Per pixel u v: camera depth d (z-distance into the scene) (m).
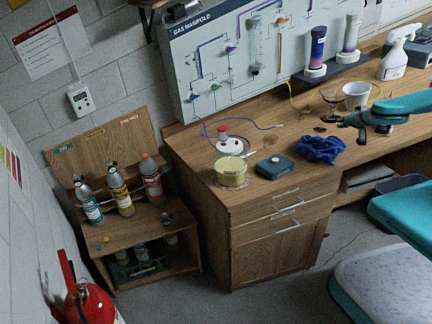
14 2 1.065
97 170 1.537
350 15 0.924
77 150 1.457
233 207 0.991
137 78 1.249
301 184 0.929
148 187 1.438
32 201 1.095
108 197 1.651
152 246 1.804
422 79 0.925
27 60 1.200
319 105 1.089
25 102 1.318
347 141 0.924
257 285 1.414
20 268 0.694
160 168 1.532
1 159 0.937
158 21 1.105
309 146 0.934
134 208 1.570
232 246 1.163
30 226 0.928
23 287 0.661
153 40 1.150
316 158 0.926
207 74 1.125
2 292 0.554
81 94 1.252
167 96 1.300
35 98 1.307
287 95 1.214
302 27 1.006
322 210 1.039
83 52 1.180
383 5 1.038
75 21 1.107
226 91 1.169
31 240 0.874
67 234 1.499
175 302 1.566
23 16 1.098
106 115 1.360
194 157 1.240
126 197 1.463
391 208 0.774
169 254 1.712
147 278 1.673
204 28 1.018
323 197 0.995
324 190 0.973
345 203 1.333
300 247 1.193
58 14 1.091
